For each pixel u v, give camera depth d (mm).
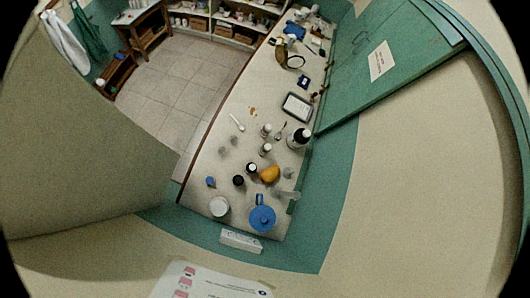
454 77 149
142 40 1301
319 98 960
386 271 211
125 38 1154
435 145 210
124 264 137
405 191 264
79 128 106
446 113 185
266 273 337
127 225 246
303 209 710
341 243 391
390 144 360
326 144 754
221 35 1756
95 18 528
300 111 894
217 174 734
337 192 527
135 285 114
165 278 167
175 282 171
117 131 192
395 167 319
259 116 837
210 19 1467
